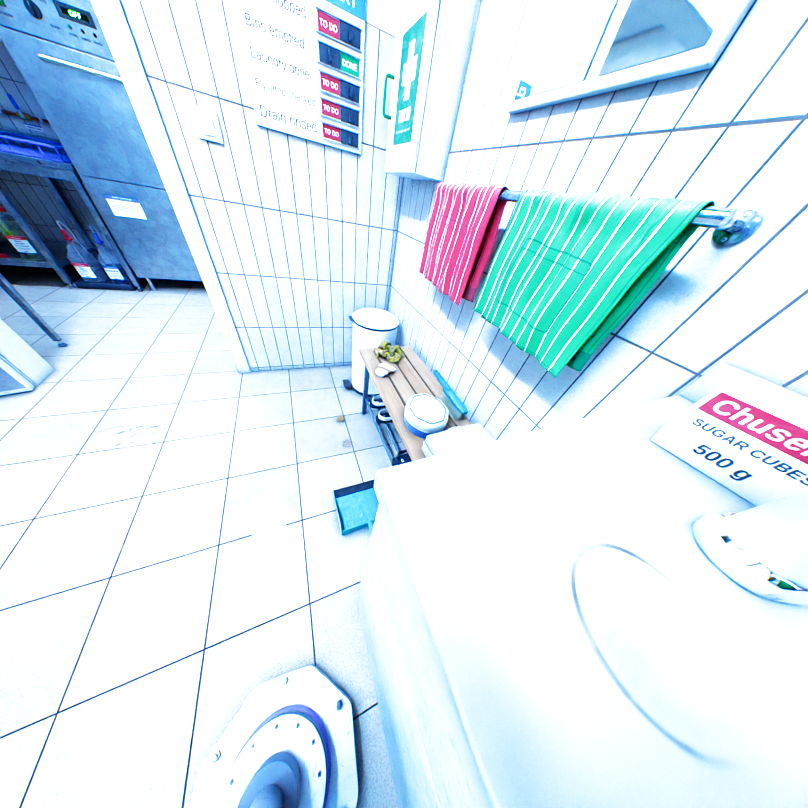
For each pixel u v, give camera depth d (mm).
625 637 141
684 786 105
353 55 885
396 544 170
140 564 791
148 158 1728
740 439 238
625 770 105
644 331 457
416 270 1225
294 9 785
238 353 1501
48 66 1387
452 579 148
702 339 393
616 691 124
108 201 1795
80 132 1564
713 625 154
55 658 624
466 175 815
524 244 544
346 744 576
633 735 113
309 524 971
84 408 1193
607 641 139
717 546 183
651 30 380
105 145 1629
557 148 547
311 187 1104
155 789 519
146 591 746
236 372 1596
